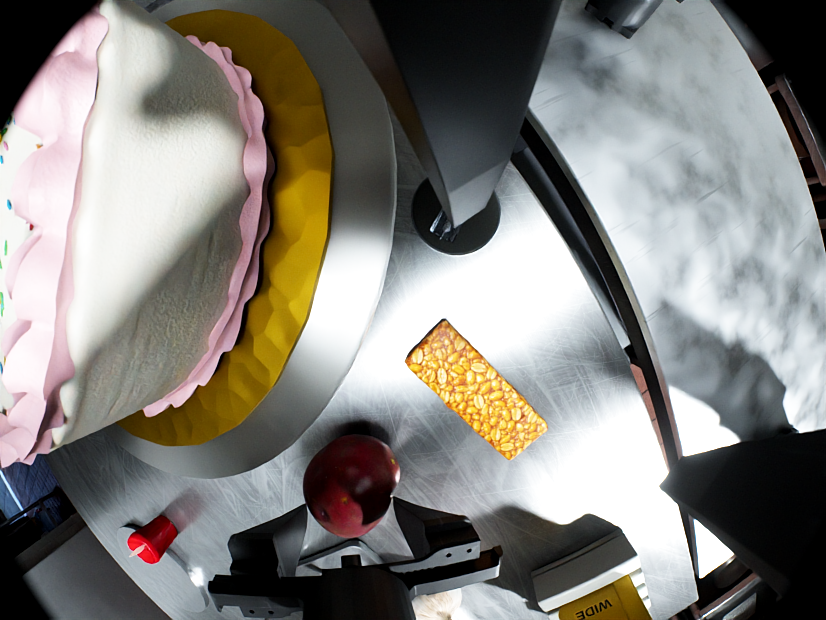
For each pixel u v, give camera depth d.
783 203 0.190
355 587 0.117
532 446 0.247
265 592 0.132
